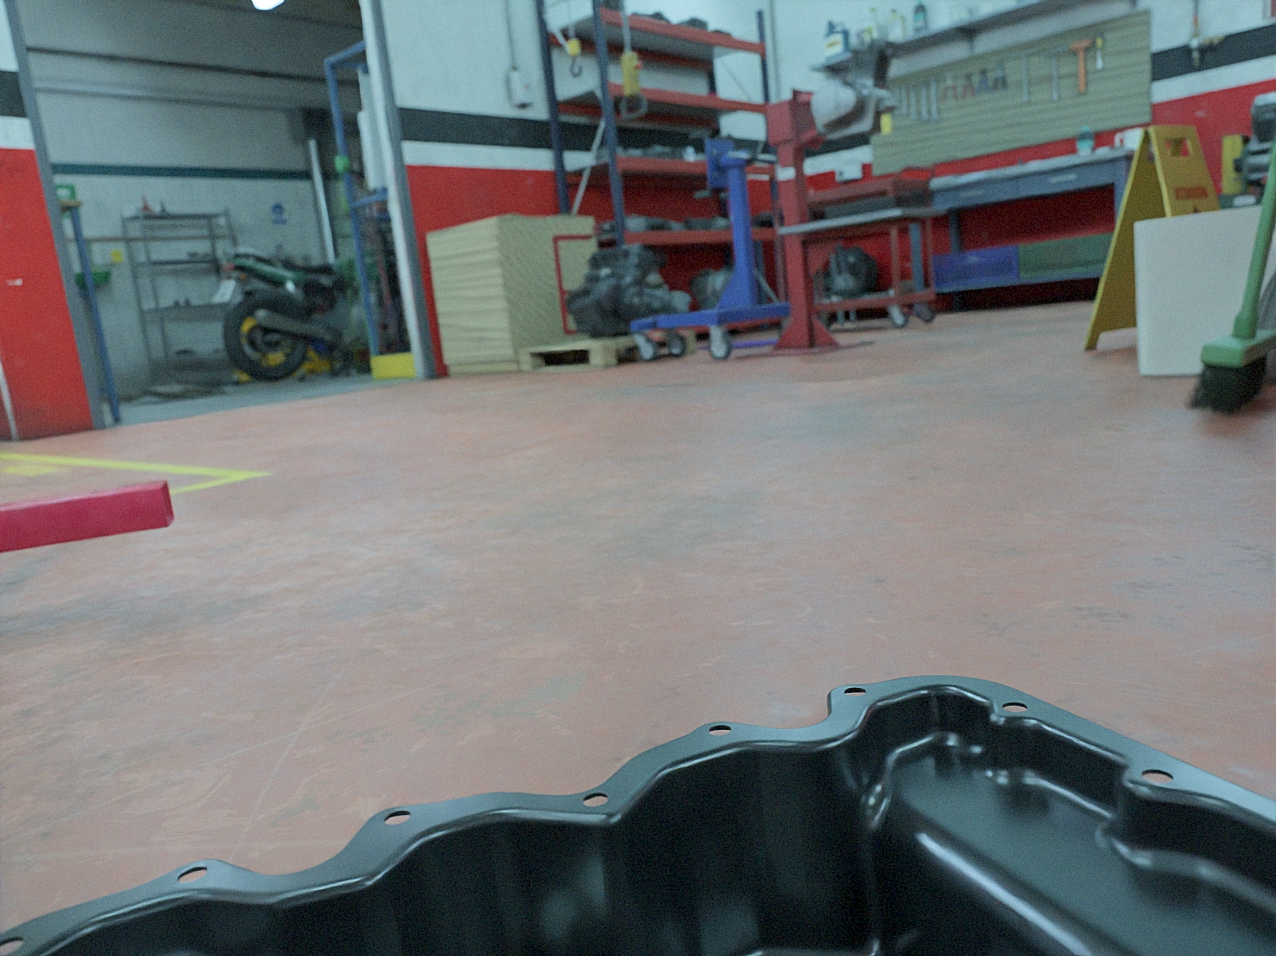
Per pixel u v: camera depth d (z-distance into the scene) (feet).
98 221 25.604
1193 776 0.982
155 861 1.638
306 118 29.811
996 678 1.999
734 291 14.262
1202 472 3.628
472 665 2.421
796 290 13.402
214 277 27.919
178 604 3.355
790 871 1.171
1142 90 19.494
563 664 2.358
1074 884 0.962
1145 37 19.268
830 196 17.623
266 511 5.103
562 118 19.652
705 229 21.500
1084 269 19.266
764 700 2.017
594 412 8.393
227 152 28.064
